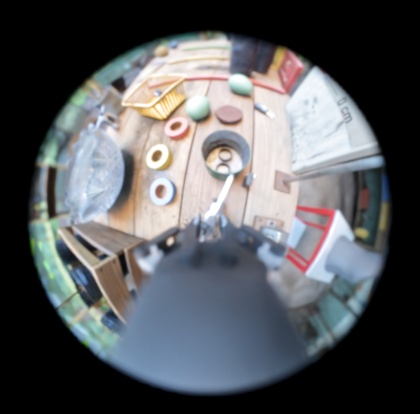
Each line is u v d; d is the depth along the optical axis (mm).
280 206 218
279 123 183
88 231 175
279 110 173
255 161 208
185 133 199
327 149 84
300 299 1153
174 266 59
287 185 204
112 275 122
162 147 195
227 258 57
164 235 96
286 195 213
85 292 68
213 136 154
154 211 243
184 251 62
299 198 939
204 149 169
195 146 213
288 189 205
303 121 121
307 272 317
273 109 175
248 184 179
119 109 176
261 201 221
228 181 126
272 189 214
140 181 234
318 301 1105
